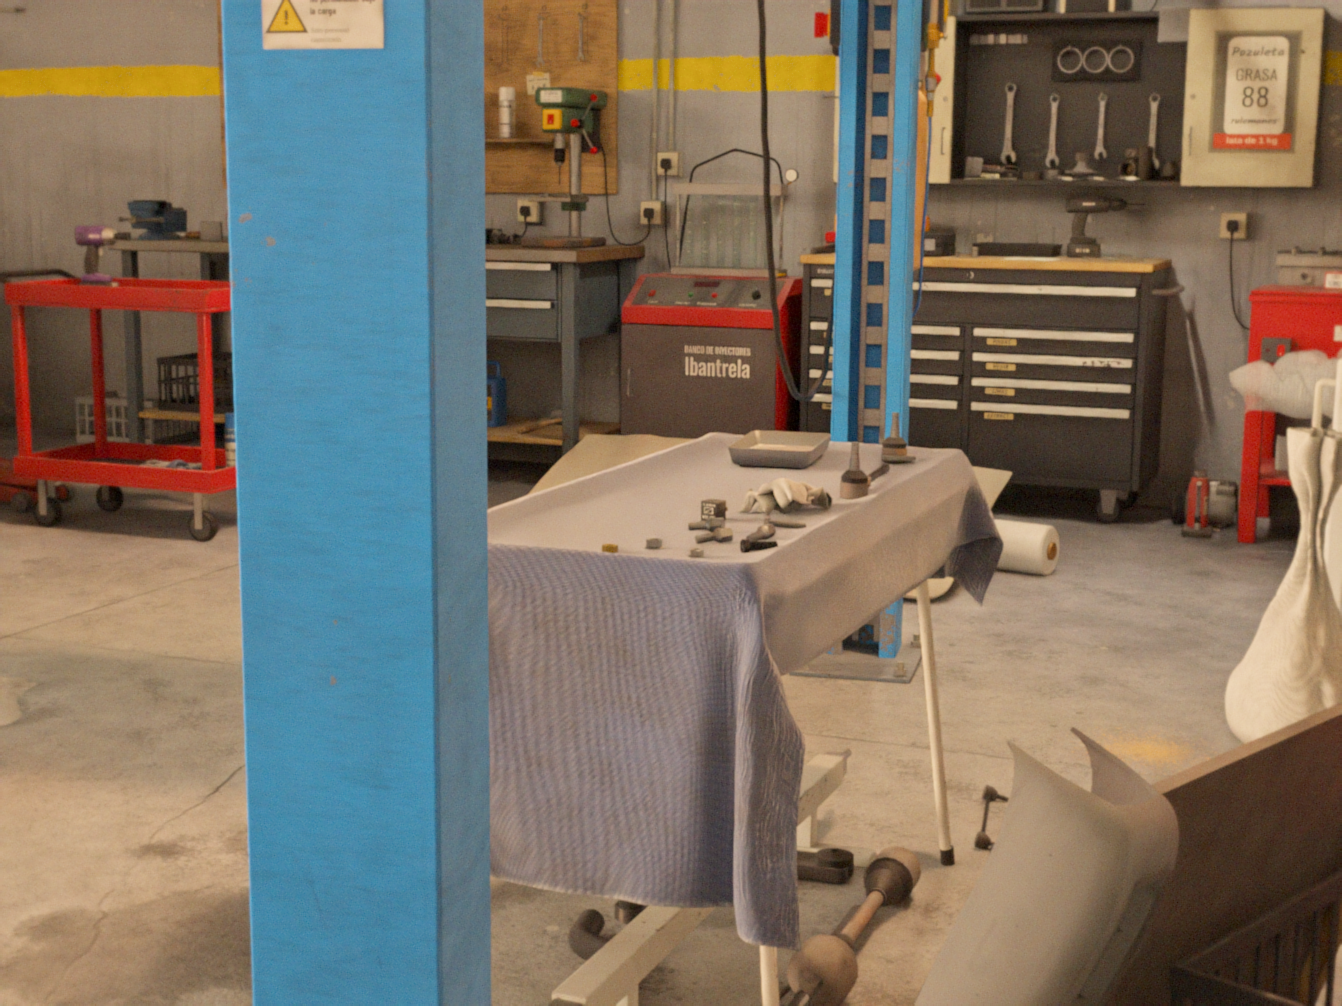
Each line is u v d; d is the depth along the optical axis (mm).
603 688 2348
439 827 1568
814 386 4576
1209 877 1854
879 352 4655
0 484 6839
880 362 4658
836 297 4532
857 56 4549
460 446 1568
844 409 4572
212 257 8214
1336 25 6451
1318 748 1924
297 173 1494
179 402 7869
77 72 8416
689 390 7040
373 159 1477
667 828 2347
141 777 3718
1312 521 3934
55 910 3045
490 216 7764
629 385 7090
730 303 6977
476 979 1676
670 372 7057
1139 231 6804
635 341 7090
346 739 1567
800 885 3183
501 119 7553
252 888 1612
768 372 6912
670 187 7450
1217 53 6305
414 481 1514
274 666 1572
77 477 6178
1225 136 6343
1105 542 6229
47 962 2845
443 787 1569
